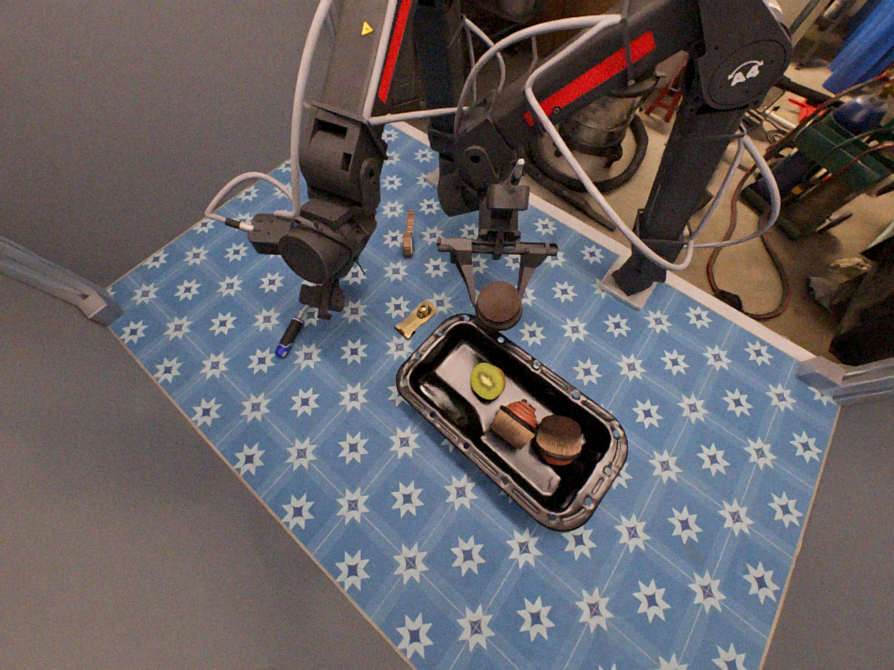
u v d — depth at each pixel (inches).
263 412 19.93
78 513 9.56
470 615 16.03
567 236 25.65
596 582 16.62
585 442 18.82
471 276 16.99
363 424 19.71
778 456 19.16
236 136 24.38
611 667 15.26
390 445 19.24
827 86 83.67
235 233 25.47
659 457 19.10
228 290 23.39
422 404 18.01
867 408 18.83
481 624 15.89
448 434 17.20
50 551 8.14
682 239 17.61
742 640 15.68
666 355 21.69
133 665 7.43
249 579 12.47
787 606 16.00
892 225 50.10
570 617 16.03
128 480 12.12
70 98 16.82
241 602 11.27
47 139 17.01
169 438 16.55
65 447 11.21
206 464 17.09
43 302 18.42
